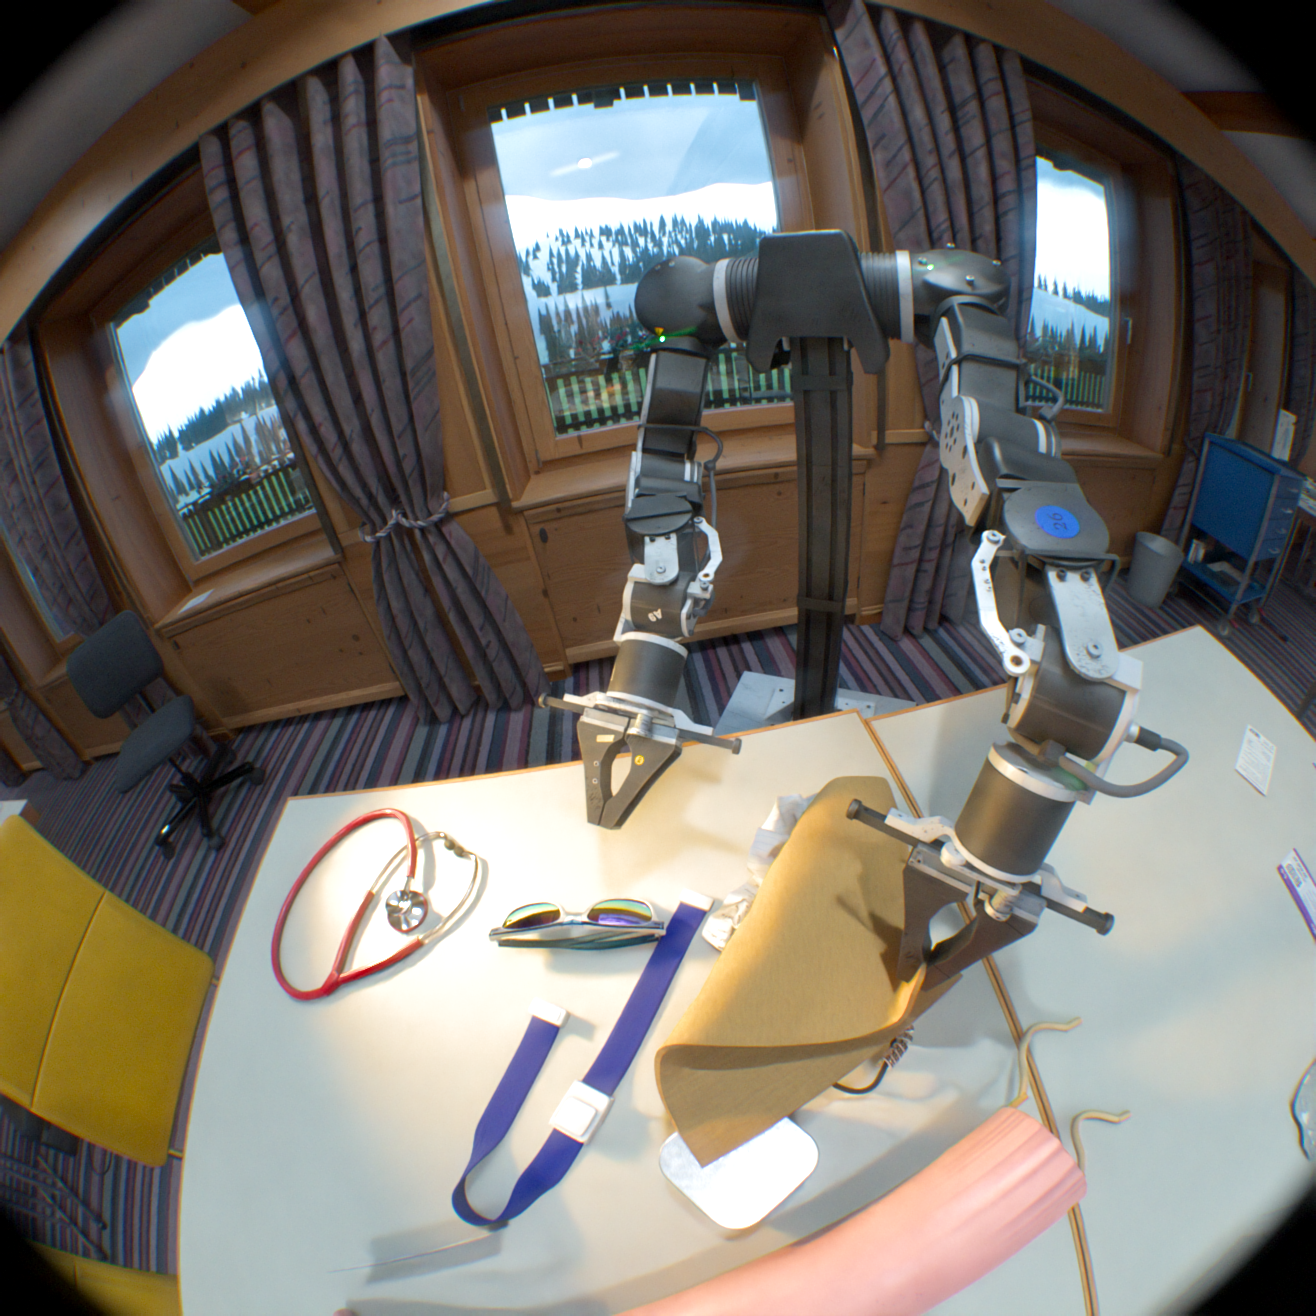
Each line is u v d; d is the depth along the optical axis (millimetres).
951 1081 221
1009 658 183
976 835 202
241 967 345
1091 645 157
